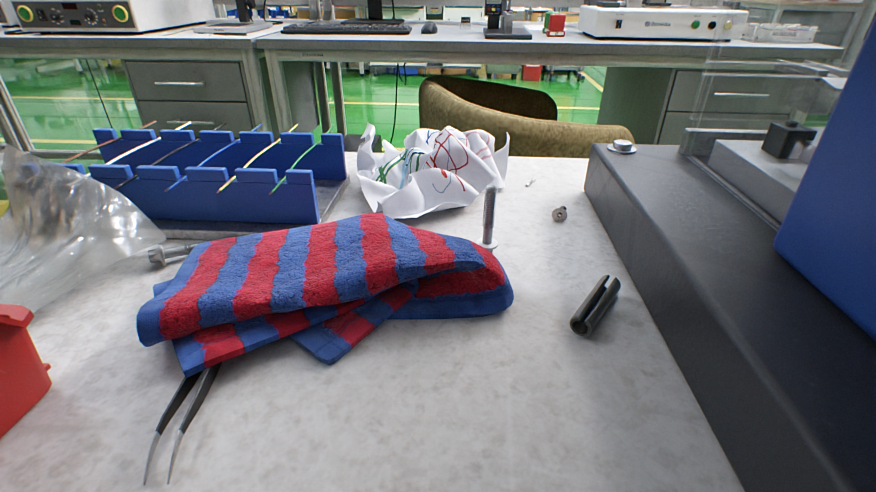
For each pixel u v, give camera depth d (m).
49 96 4.446
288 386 0.207
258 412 0.194
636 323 0.246
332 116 3.825
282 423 0.189
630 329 0.242
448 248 0.255
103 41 1.434
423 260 0.238
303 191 0.312
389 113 3.919
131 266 0.291
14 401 0.184
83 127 3.520
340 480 0.168
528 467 0.173
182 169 0.402
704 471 0.172
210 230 0.317
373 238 0.263
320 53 1.434
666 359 0.223
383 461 0.175
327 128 2.299
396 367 0.217
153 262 0.288
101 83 4.999
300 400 0.200
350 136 2.141
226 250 0.274
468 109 1.255
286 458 0.175
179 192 0.318
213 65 1.476
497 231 0.335
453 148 0.362
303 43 1.401
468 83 1.737
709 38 1.388
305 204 0.317
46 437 0.182
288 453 0.177
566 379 0.211
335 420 0.191
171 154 0.358
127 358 0.221
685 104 1.446
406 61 1.431
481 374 0.214
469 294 0.256
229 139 0.385
